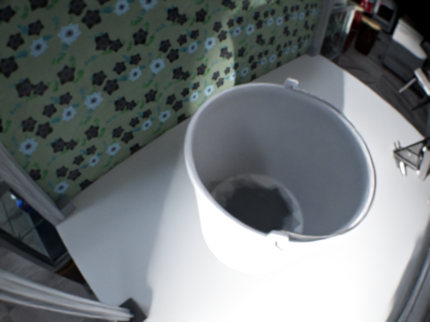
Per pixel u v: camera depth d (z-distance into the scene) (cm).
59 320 115.4
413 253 52.3
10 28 25.0
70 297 25.1
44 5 26.4
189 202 63.5
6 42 26.2
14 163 40.9
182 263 56.2
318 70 92.4
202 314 50.4
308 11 74.6
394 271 50.8
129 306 50.4
